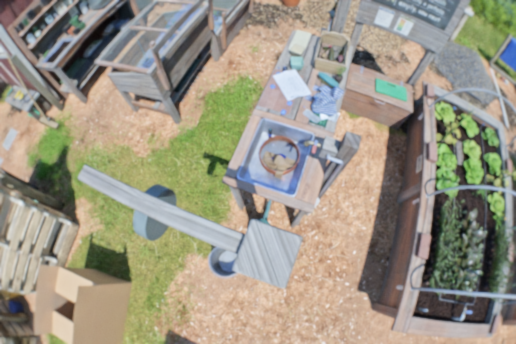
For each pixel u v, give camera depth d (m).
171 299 2.061
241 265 0.353
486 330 1.259
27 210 1.654
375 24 2.041
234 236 0.401
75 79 2.955
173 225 0.409
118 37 2.185
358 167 2.549
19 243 1.644
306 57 2.043
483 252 1.631
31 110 2.679
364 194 2.432
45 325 1.317
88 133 2.838
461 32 3.692
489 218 1.756
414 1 1.604
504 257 1.428
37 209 1.781
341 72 1.792
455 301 1.499
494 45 3.600
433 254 1.696
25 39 1.954
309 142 1.371
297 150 1.856
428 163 1.915
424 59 2.133
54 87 2.901
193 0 3.153
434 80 3.065
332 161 1.403
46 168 2.625
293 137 1.880
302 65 1.913
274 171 1.761
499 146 2.020
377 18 1.966
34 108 2.876
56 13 2.254
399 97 2.375
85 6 2.612
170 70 2.246
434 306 1.520
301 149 1.907
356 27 2.190
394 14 1.839
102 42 3.209
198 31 2.426
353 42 2.381
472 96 2.963
